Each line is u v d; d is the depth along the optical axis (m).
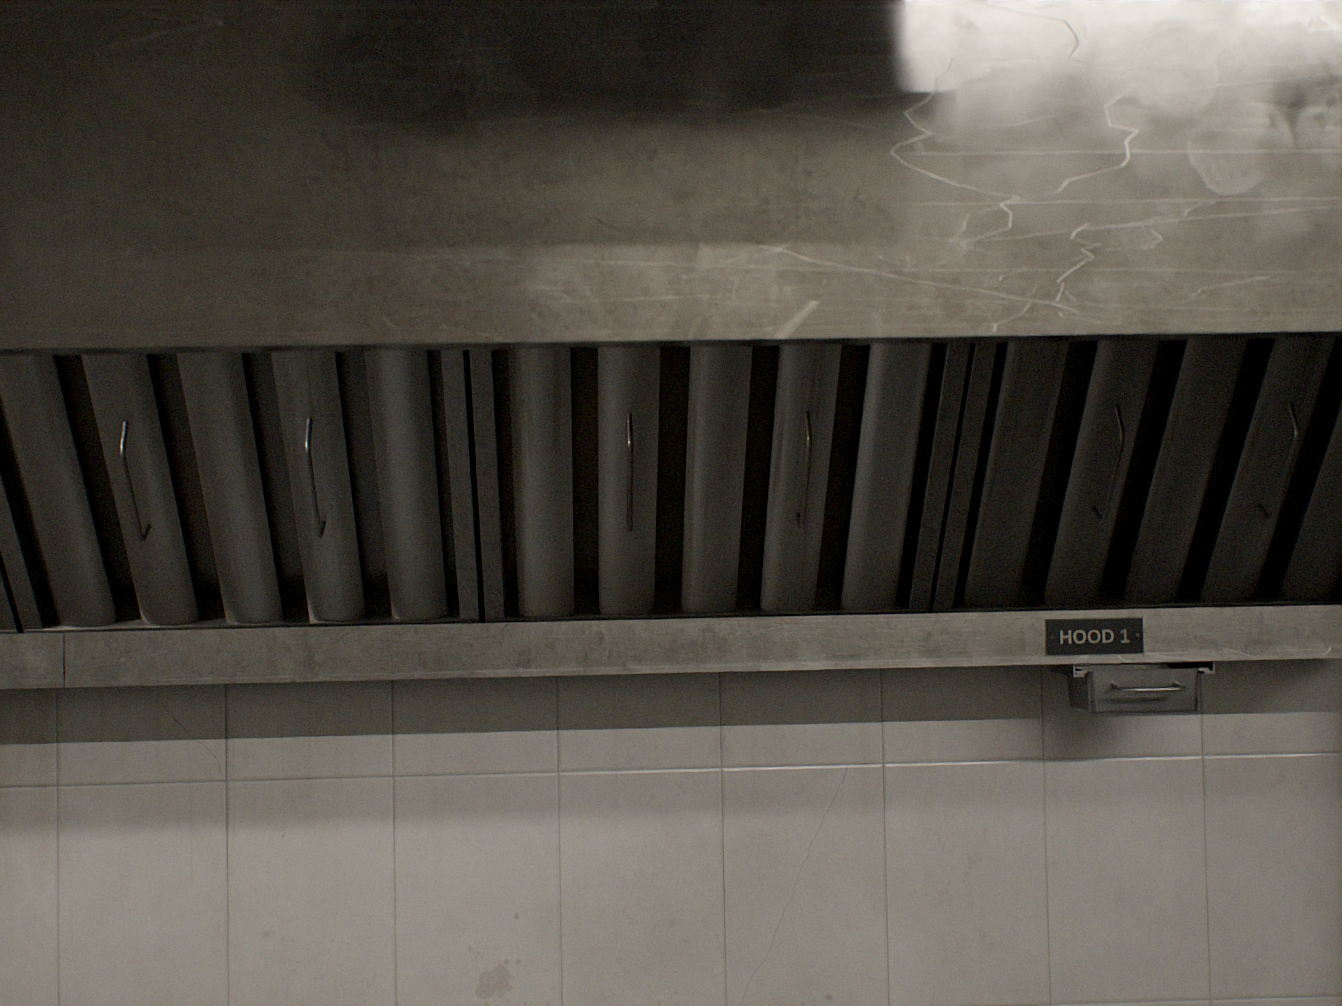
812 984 2.299
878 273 1.392
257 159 1.370
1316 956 2.334
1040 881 2.318
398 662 2.081
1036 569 2.141
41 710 2.259
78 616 2.056
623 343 1.399
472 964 2.277
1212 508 2.094
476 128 1.379
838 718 2.312
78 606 2.046
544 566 2.044
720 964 2.293
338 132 1.374
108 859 2.257
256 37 1.373
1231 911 2.330
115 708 2.264
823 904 2.303
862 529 2.036
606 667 2.094
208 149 1.368
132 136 1.365
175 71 1.369
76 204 1.361
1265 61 1.414
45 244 1.359
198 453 1.921
